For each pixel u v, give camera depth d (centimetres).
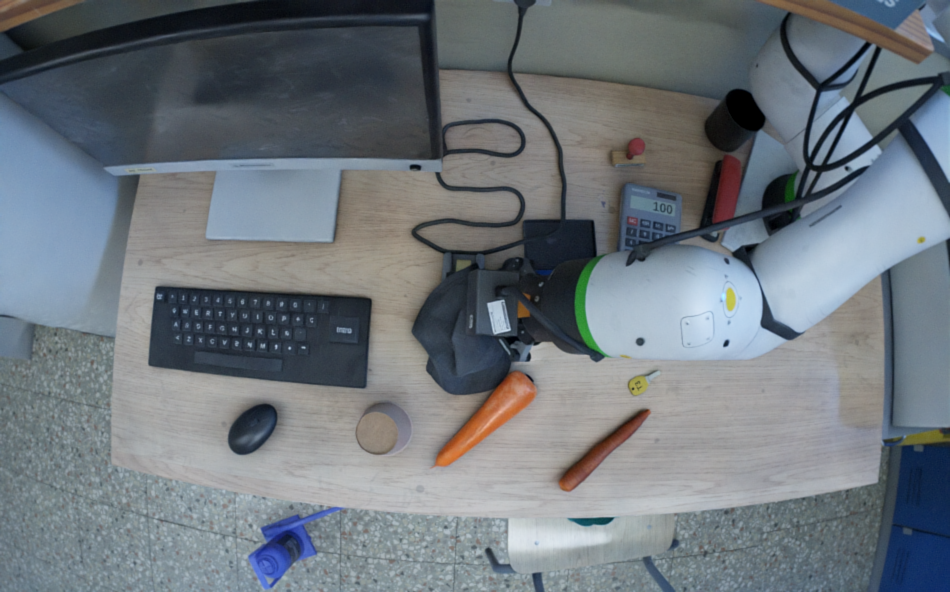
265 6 40.6
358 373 76.8
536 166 83.5
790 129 64.0
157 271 80.5
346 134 62.5
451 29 78.1
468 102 85.2
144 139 61.5
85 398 148.6
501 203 82.4
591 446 76.6
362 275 80.5
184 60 44.3
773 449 76.2
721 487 75.3
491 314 55.8
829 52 47.3
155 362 76.7
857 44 42.9
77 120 53.7
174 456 75.6
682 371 78.4
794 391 77.7
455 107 85.1
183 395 77.3
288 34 41.8
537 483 75.7
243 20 40.4
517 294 51.5
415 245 81.3
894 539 127.5
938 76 29.2
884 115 79.4
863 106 78.9
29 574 135.9
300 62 46.5
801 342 79.1
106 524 141.6
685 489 75.3
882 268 39.2
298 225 80.5
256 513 144.1
